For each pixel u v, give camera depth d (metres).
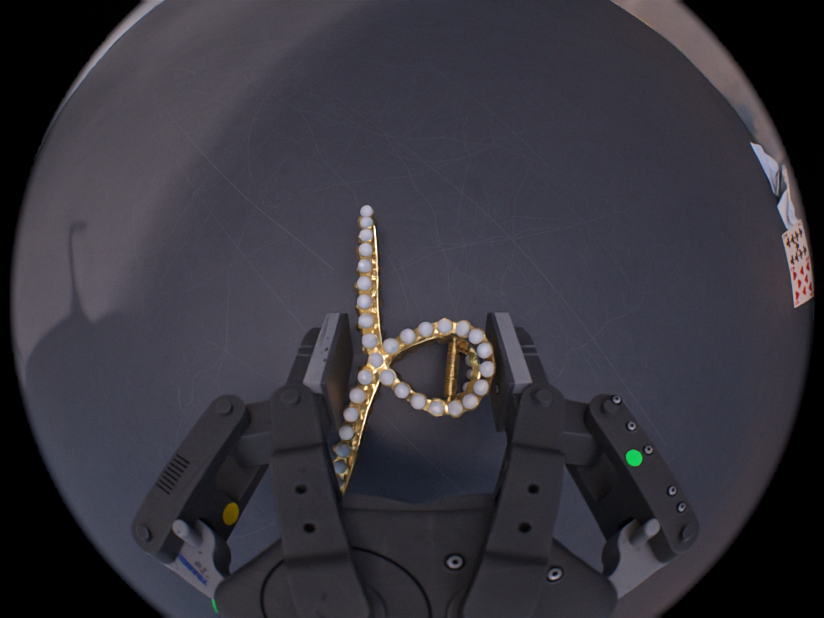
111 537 0.092
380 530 0.057
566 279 0.160
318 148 0.164
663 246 0.173
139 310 0.137
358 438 0.130
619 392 0.149
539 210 0.167
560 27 0.224
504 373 0.098
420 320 0.149
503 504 0.056
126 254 0.142
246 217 0.153
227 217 0.152
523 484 0.059
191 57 0.181
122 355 0.130
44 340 0.118
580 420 0.083
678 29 0.250
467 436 0.140
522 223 0.164
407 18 0.201
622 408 0.079
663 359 0.156
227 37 0.188
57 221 0.139
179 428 0.127
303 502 0.056
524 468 0.062
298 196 0.157
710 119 0.238
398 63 0.185
